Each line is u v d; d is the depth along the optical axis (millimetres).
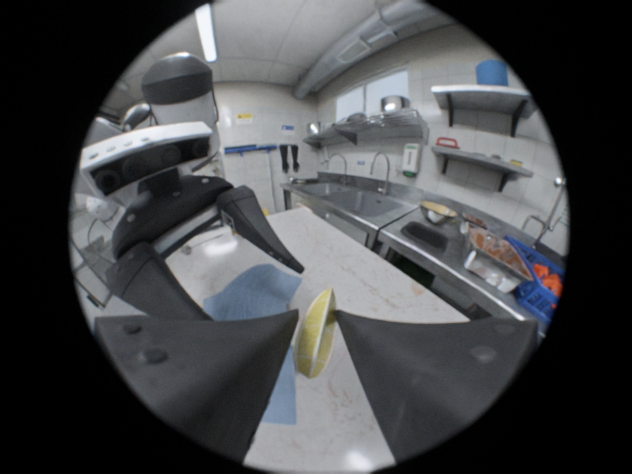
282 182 1789
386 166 979
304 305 201
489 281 157
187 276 218
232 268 270
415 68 326
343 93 1014
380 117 620
